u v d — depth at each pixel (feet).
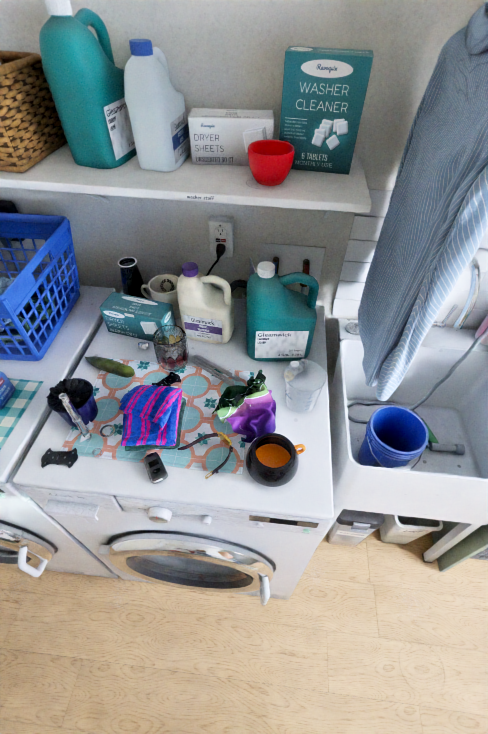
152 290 3.487
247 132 2.685
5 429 2.817
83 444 2.743
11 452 2.695
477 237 1.848
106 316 3.404
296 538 2.864
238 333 3.596
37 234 3.529
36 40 2.766
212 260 4.029
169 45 2.703
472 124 1.891
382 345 2.937
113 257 4.136
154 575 3.948
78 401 2.720
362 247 3.707
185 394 3.077
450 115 2.225
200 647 4.518
